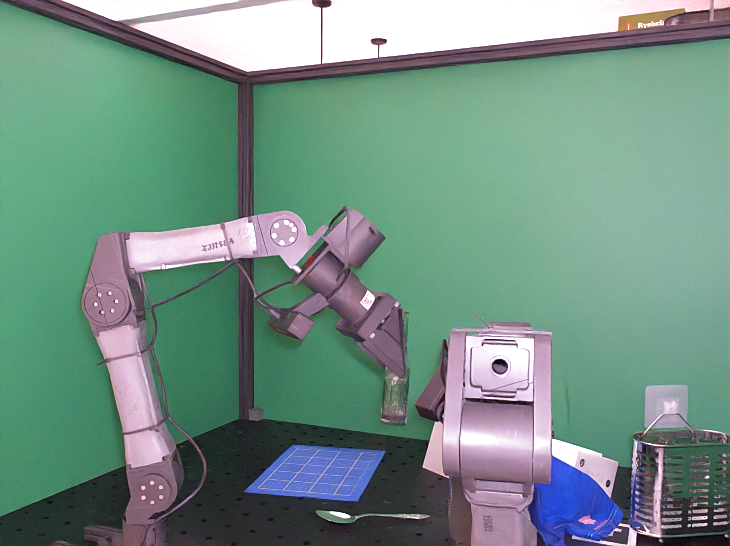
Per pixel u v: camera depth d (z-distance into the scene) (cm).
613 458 148.0
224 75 169.4
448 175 160.2
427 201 162.6
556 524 115.6
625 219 144.8
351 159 170.1
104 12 442.3
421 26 467.5
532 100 151.5
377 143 167.1
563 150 149.3
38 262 124.9
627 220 144.7
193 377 166.1
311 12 439.6
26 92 121.7
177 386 160.9
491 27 468.7
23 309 122.3
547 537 111.5
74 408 133.4
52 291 127.9
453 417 56.6
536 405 55.7
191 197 163.6
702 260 139.2
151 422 94.5
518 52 149.4
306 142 175.1
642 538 112.2
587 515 119.1
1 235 118.0
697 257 139.6
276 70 174.3
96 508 123.1
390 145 165.7
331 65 167.9
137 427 93.9
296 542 109.9
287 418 181.2
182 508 123.3
